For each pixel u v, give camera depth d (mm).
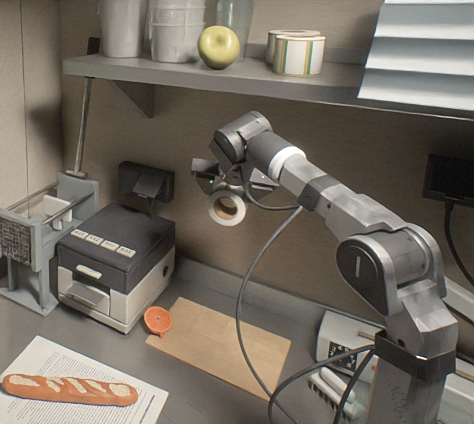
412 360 488
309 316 1012
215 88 788
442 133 831
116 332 998
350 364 872
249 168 762
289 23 941
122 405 814
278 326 1016
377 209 547
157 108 1151
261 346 953
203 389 856
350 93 674
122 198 1270
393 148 879
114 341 973
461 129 815
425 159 853
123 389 831
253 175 822
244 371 890
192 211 1152
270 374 883
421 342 478
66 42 1278
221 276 1116
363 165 914
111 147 1258
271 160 643
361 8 865
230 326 1009
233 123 716
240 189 901
